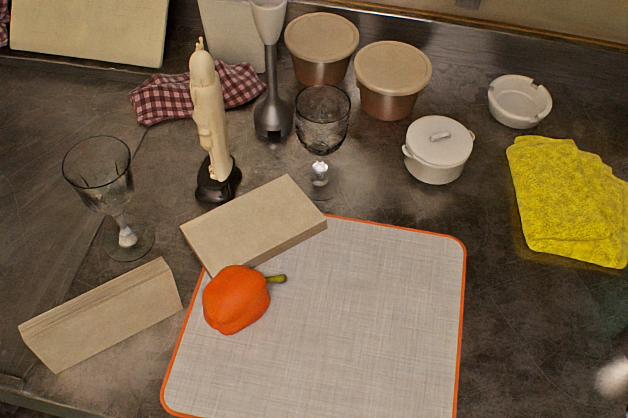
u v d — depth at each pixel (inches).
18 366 27.76
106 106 38.08
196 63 27.12
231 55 39.36
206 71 27.42
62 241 31.99
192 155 36.02
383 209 34.16
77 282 30.69
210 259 30.65
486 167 36.30
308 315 29.98
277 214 32.52
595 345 29.64
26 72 39.83
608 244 32.43
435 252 32.42
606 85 40.50
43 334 24.66
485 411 27.53
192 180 34.90
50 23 40.22
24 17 40.34
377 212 34.02
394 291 30.94
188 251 32.06
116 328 27.62
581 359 29.18
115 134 36.67
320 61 36.89
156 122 37.25
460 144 33.82
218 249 31.06
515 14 38.57
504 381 28.42
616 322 30.43
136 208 33.59
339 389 27.81
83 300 25.52
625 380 28.57
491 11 38.76
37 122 37.10
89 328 26.30
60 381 27.57
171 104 37.78
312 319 29.86
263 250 30.96
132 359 28.39
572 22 38.16
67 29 40.18
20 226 32.45
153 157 35.83
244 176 35.21
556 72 40.51
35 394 27.13
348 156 36.40
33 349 25.02
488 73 41.39
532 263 32.39
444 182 34.56
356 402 27.47
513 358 29.12
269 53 32.80
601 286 31.67
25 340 24.31
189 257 31.85
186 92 38.32
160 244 32.26
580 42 38.64
